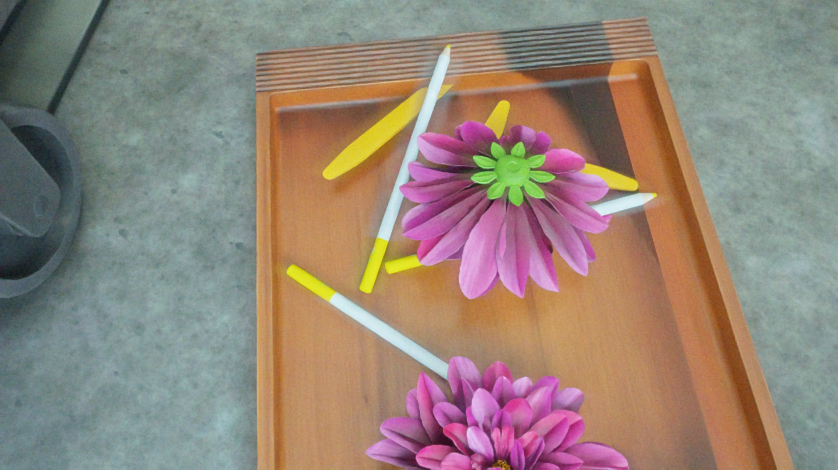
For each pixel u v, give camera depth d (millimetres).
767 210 484
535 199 422
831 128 514
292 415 414
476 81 508
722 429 409
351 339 435
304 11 567
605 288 449
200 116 521
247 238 476
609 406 416
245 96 529
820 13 563
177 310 454
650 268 455
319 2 571
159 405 426
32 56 535
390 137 483
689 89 530
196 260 469
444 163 447
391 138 501
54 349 442
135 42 553
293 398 419
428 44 514
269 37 555
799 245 472
